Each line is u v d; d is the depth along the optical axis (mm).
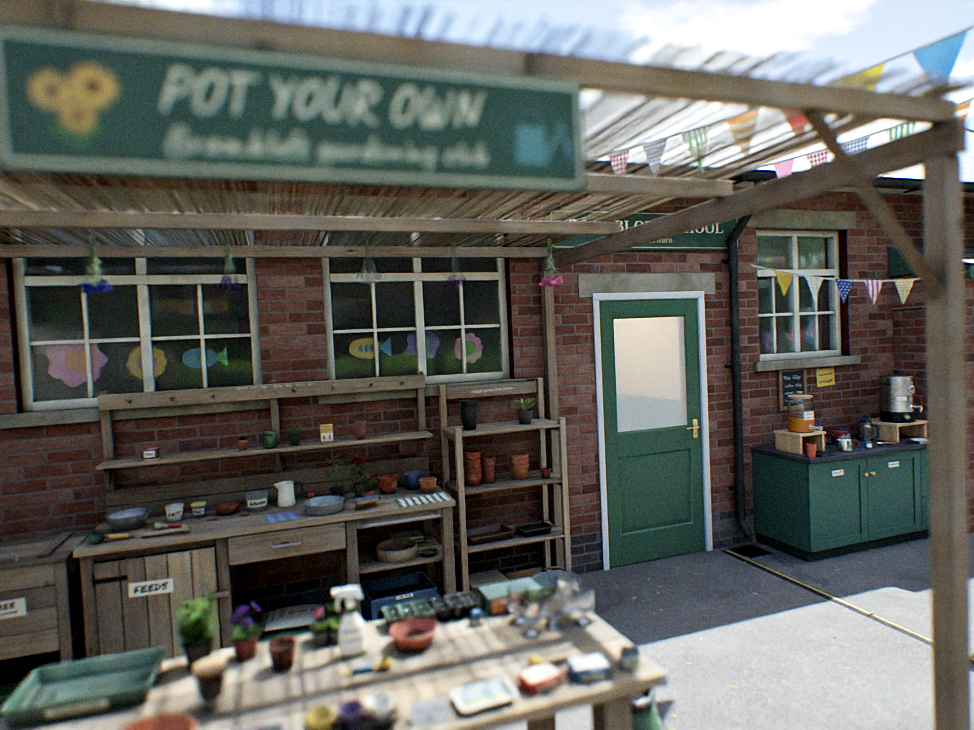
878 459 4823
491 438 4388
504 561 4437
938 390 1828
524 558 4488
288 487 3656
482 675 1866
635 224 4699
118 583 3074
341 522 3426
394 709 1654
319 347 3988
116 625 3075
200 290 3845
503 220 3318
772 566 4623
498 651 2005
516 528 4304
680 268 4877
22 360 3536
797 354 5381
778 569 4561
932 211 1815
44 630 3030
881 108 1708
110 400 3521
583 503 4637
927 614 3759
